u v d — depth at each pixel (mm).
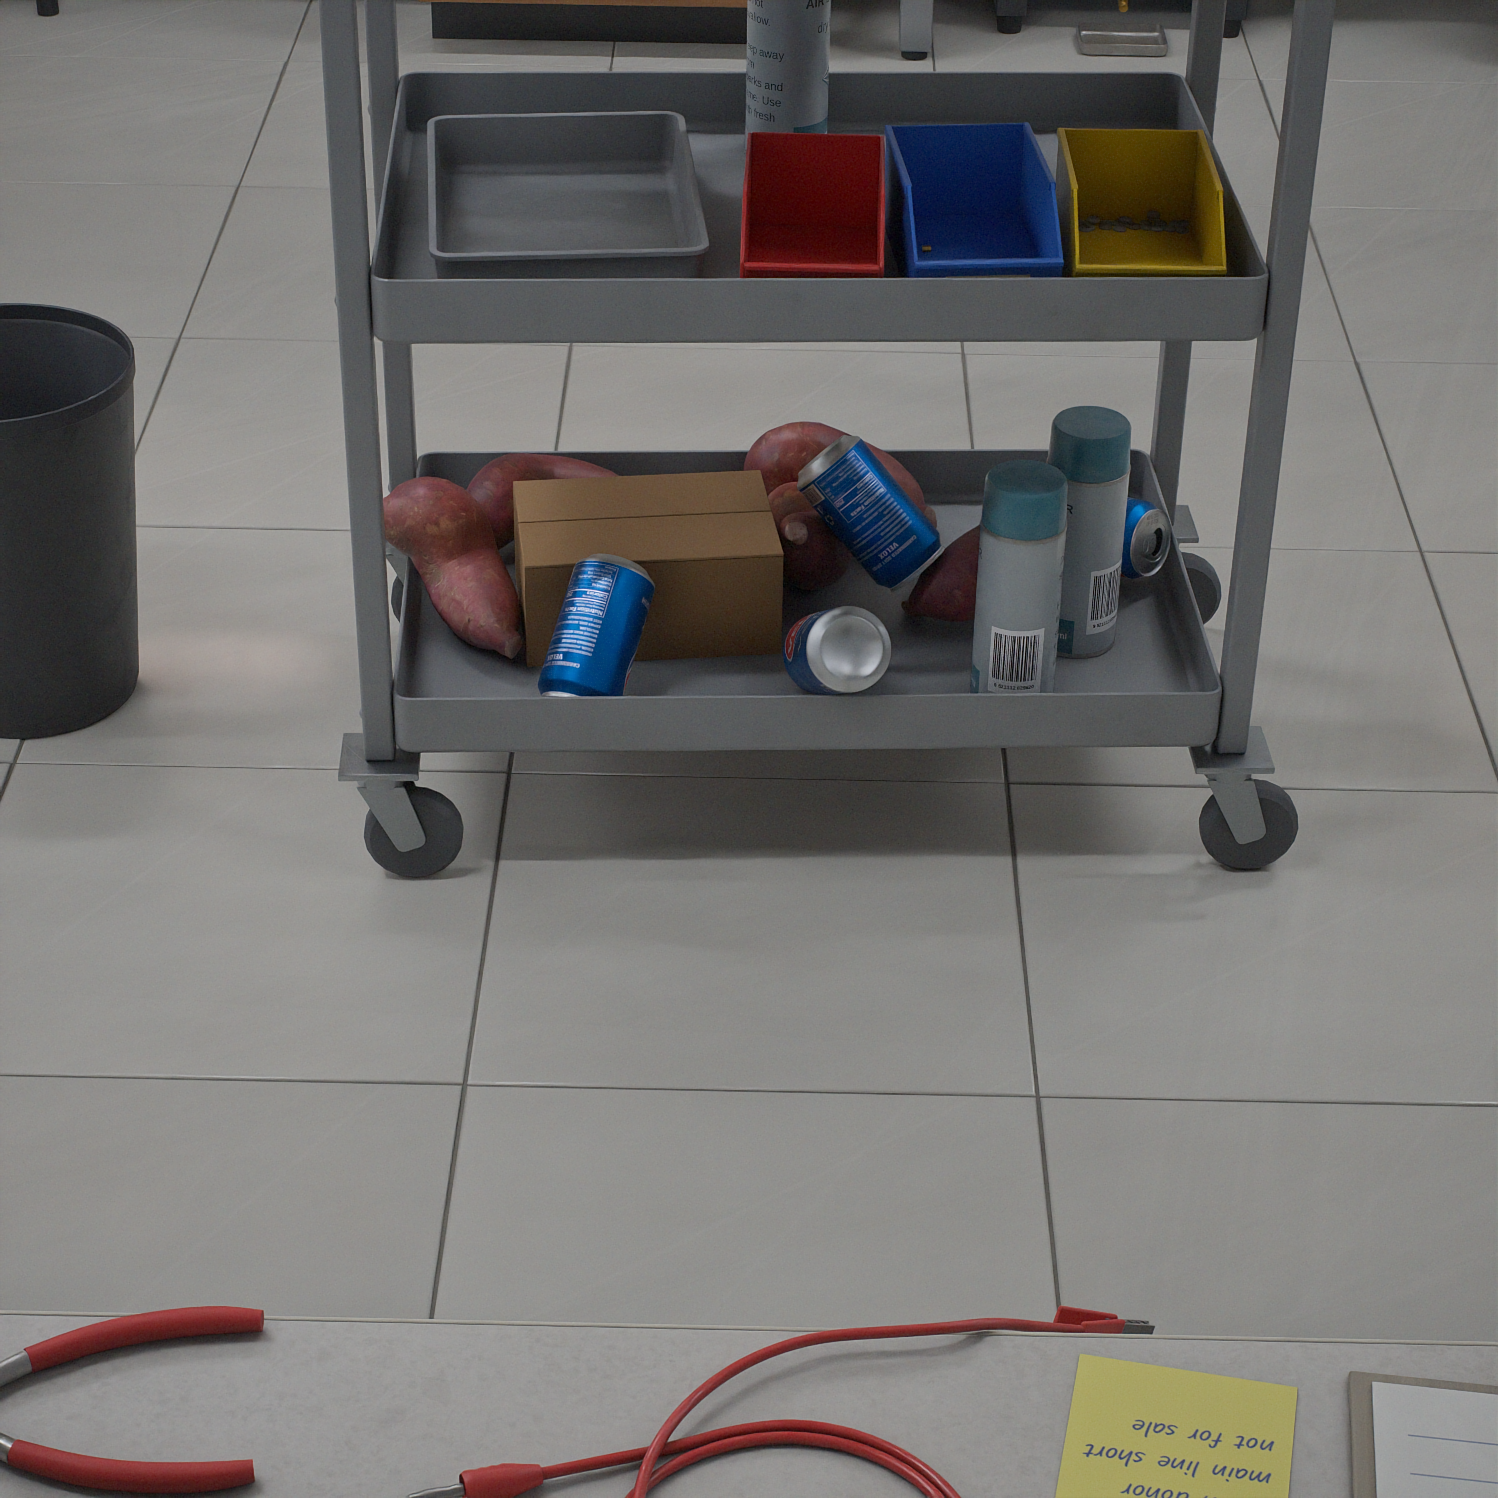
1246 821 2409
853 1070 2229
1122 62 3947
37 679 2547
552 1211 2097
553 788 2530
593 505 2485
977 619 2373
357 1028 2262
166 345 3214
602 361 3197
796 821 2494
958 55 3959
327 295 3323
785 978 2319
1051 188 2224
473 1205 2101
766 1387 860
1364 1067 2240
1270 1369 869
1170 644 2492
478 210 2351
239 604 2772
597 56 3938
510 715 2330
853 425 3083
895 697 2334
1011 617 2346
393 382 2584
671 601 2434
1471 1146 2167
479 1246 2067
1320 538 2903
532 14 3964
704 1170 2134
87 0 4086
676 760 2569
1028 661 2367
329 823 2483
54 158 3632
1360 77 3913
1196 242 2317
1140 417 3108
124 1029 2257
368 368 2182
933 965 2335
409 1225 2083
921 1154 2151
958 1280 2045
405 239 2311
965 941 2361
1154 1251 2072
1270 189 3605
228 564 2832
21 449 2422
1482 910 2405
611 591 2353
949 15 4083
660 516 2473
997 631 2357
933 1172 2136
